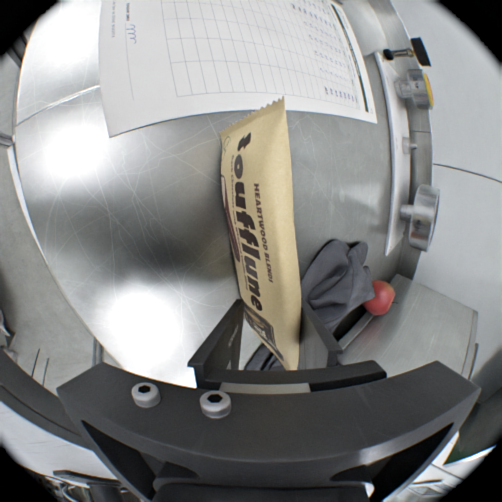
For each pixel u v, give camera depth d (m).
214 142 0.099
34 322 0.578
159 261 0.104
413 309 0.283
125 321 0.102
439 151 0.240
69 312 0.719
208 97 0.085
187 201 0.103
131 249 0.093
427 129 0.225
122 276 0.094
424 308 0.274
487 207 0.175
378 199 0.236
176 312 0.120
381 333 0.265
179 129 0.086
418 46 0.090
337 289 0.170
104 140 0.067
